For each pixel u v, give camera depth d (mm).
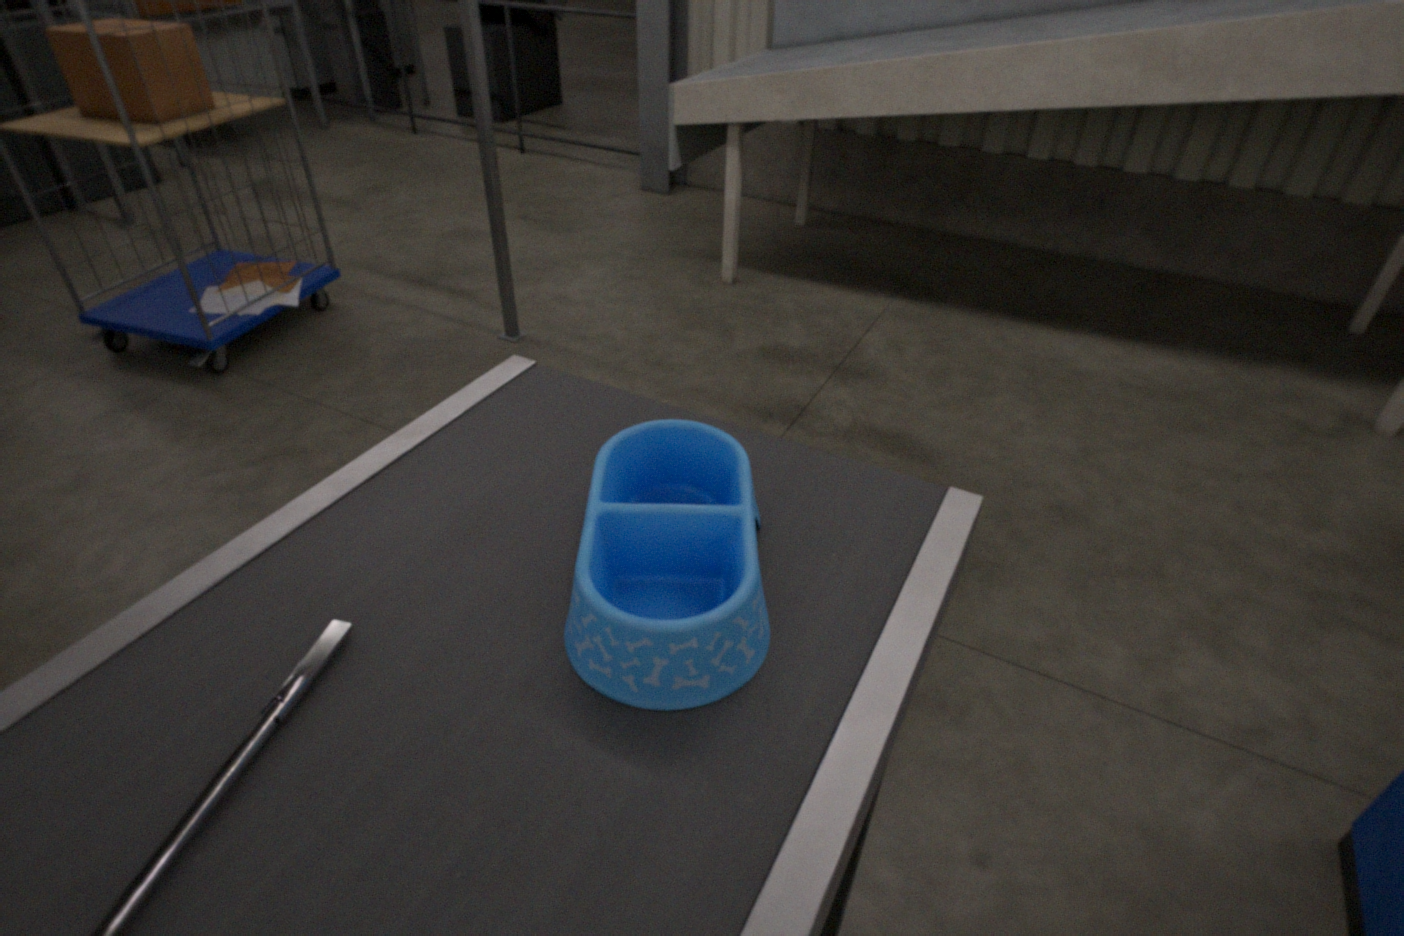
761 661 694
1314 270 4082
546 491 887
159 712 649
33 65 4639
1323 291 4110
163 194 5267
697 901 535
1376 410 3292
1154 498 2802
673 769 614
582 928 520
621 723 646
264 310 3472
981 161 4564
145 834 567
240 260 3906
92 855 554
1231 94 2780
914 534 837
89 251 4473
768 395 3325
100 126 2987
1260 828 1828
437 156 6051
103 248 4510
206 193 5295
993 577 2474
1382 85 2585
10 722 636
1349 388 3434
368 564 790
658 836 571
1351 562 2550
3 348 3564
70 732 633
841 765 614
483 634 720
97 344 3605
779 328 3820
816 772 610
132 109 3014
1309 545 2613
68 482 2796
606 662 653
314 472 2860
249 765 612
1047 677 2166
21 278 4169
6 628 2258
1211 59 2756
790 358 3583
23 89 4553
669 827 576
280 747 624
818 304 4040
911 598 757
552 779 605
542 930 519
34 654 2185
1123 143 4220
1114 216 4387
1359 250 3951
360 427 3095
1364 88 2609
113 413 3152
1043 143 4366
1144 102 2911
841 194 5057
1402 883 1518
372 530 831
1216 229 4192
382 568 786
